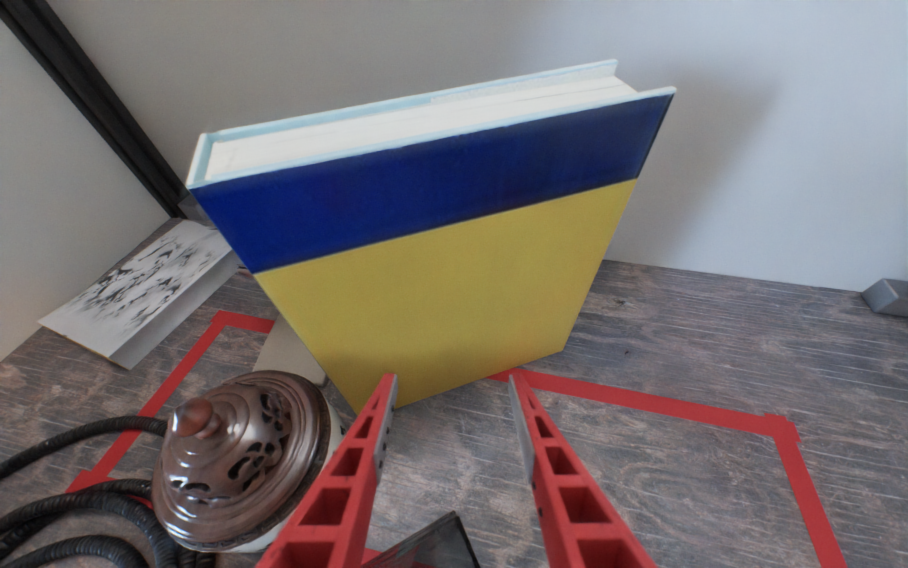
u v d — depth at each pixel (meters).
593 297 0.375
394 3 0.263
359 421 0.111
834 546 0.231
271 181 0.121
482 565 0.231
